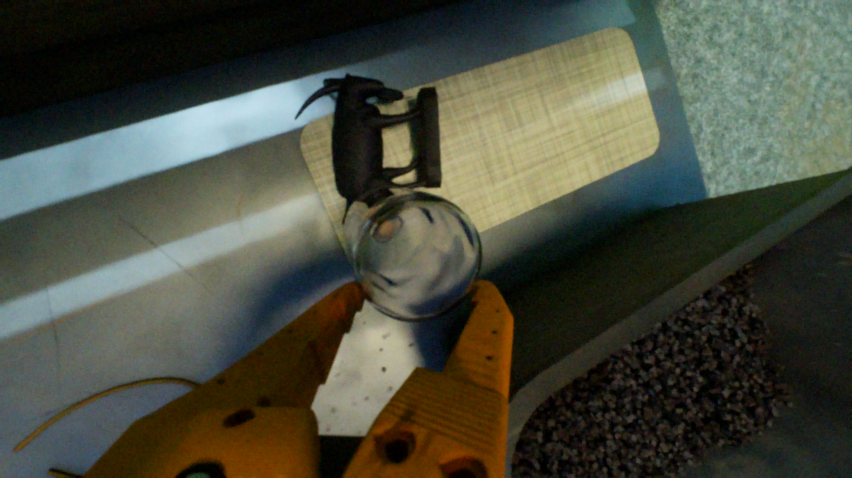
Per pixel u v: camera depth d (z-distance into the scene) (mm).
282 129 211
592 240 277
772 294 261
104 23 177
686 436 263
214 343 203
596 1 274
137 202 191
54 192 181
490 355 75
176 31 196
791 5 649
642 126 286
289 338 84
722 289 251
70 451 185
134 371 193
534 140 258
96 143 186
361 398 228
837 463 237
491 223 249
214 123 201
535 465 221
